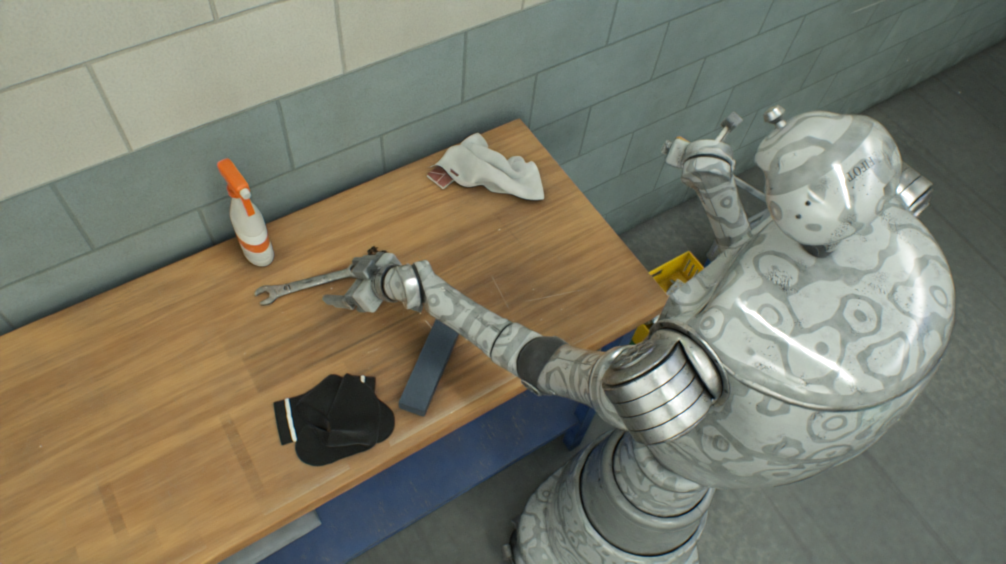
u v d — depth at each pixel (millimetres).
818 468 950
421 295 1304
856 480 2311
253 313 1471
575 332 1498
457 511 2180
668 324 901
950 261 2790
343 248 1566
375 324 1477
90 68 1124
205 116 1312
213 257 1533
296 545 1886
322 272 1532
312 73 1371
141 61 1163
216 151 1387
